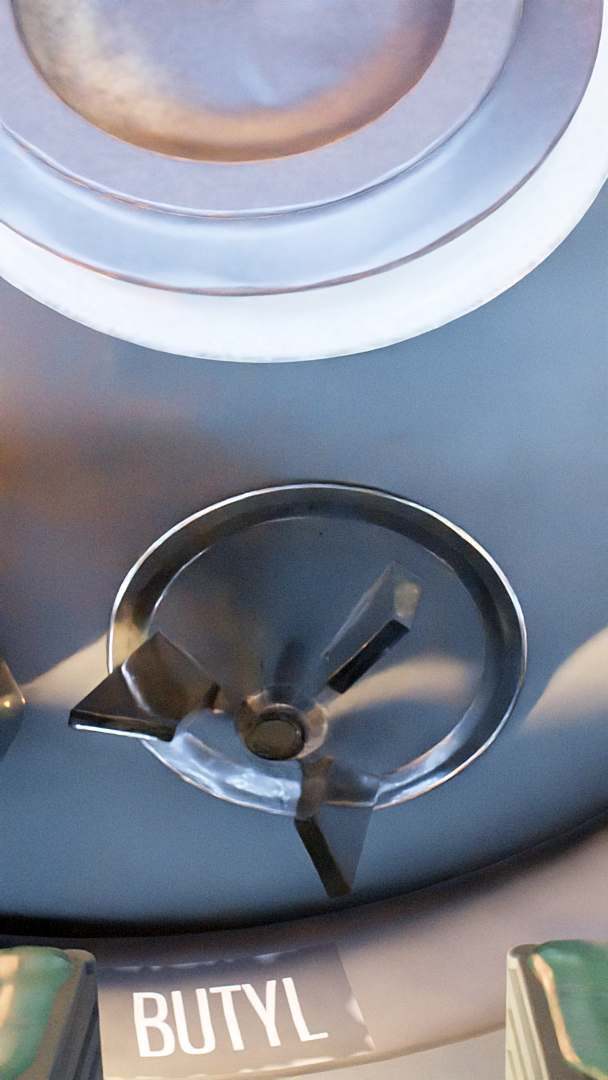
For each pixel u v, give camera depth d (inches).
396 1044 15.71
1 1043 8.69
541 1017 8.94
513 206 13.88
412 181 12.68
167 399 17.36
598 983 9.20
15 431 17.36
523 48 12.79
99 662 17.03
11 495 17.28
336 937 15.91
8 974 9.35
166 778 16.85
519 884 15.91
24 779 16.88
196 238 12.68
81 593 17.13
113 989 15.81
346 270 12.65
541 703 16.85
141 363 17.42
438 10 12.73
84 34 12.95
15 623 17.10
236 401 17.34
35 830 16.81
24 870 16.76
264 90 12.87
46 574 17.16
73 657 17.04
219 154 12.64
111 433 17.33
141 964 15.91
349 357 17.37
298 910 16.63
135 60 12.92
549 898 15.82
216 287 12.65
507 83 12.75
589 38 12.81
